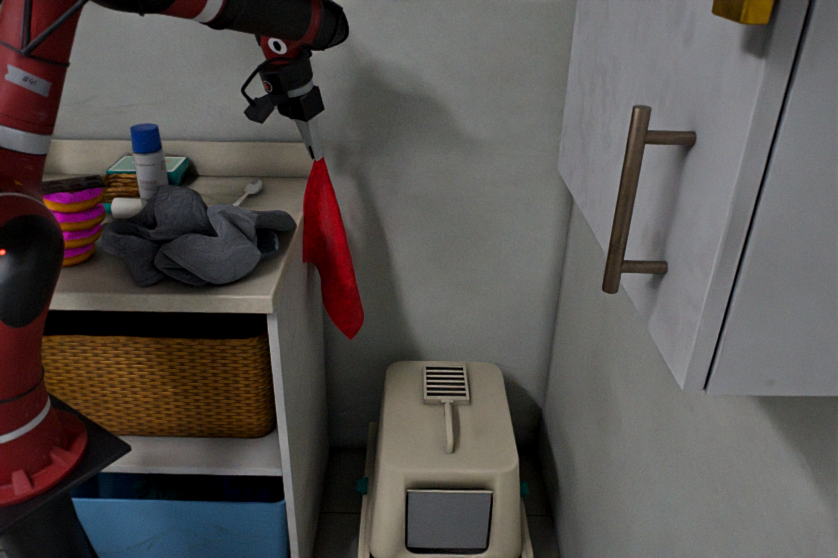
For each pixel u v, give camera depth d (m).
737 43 0.385
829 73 0.356
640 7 0.551
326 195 1.515
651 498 1.153
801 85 0.359
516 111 1.648
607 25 0.644
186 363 1.388
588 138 0.709
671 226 0.481
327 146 1.690
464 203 1.763
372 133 1.674
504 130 1.671
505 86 1.619
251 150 1.678
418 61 1.591
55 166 1.696
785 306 0.425
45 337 1.354
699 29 0.437
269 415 1.488
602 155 0.656
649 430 1.171
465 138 1.680
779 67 0.356
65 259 1.249
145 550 1.675
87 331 1.647
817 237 0.402
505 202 1.762
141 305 1.191
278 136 1.677
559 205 1.766
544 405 2.060
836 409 0.658
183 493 1.774
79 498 1.572
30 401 0.931
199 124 1.663
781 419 0.757
